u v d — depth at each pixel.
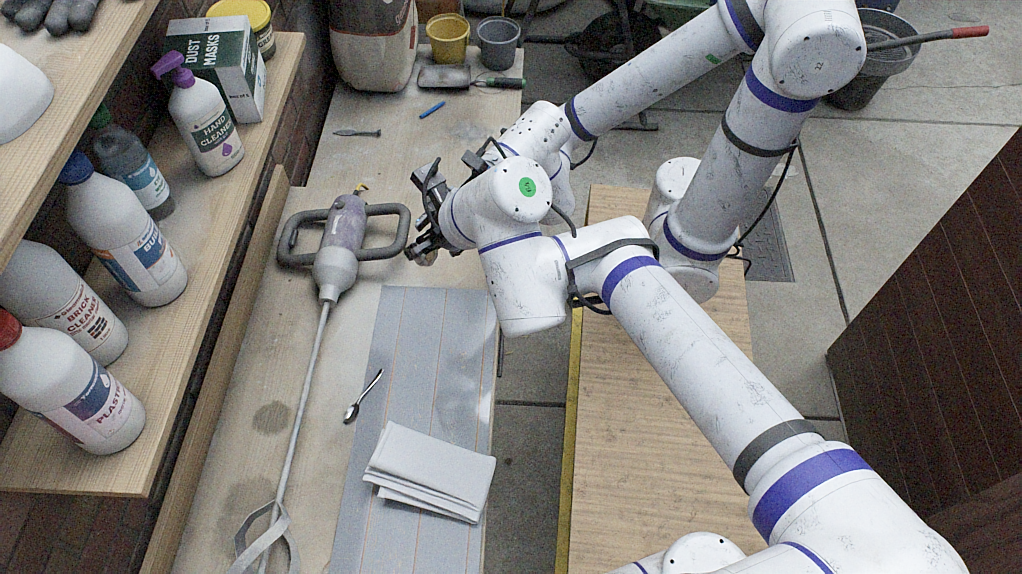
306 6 1.928
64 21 0.719
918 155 2.927
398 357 1.468
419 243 1.162
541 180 0.947
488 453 1.354
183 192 1.081
